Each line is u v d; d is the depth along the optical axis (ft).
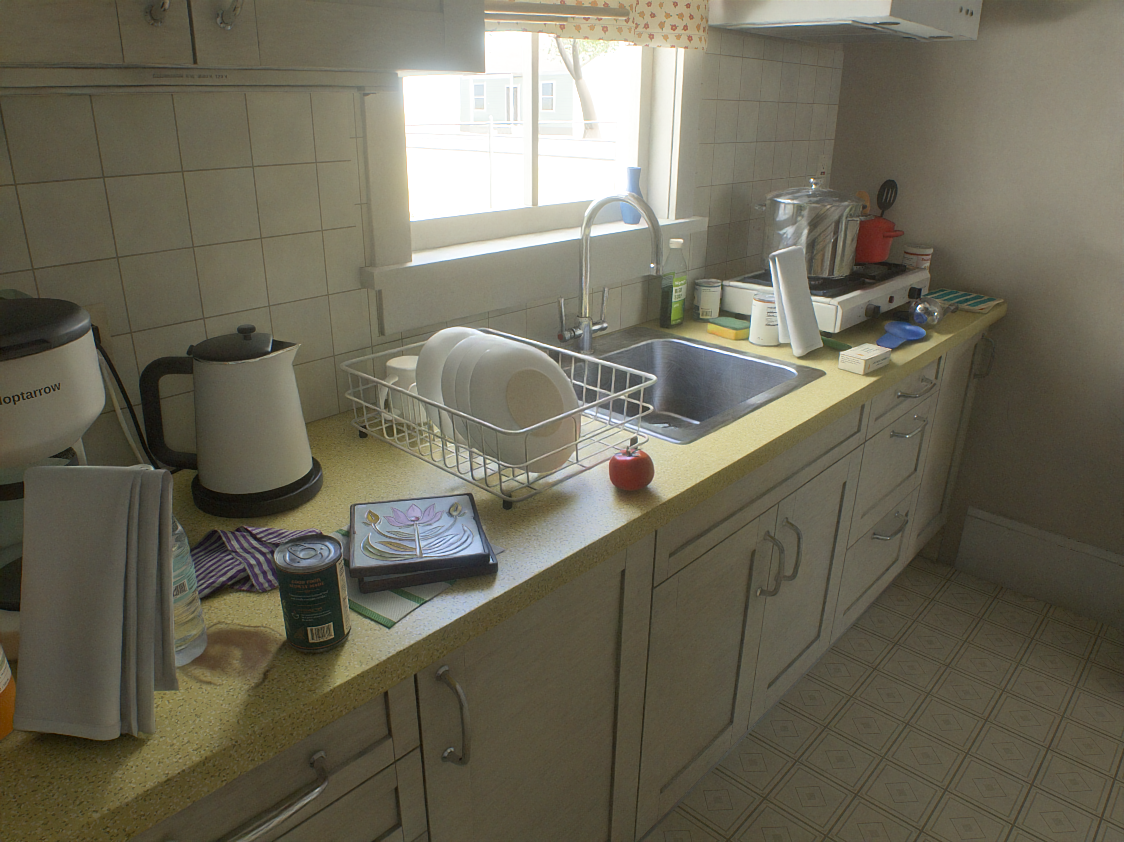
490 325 5.283
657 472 3.892
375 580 2.900
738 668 5.189
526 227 5.624
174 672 2.231
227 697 2.374
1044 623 7.556
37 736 2.191
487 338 3.895
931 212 7.742
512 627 3.235
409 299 4.694
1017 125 6.998
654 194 6.481
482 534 3.140
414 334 4.833
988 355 7.725
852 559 6.321
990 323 7.150
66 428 2.385
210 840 2.416
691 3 5.557
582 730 3.927
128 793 2.017
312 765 2.604
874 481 6.289
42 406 2.303
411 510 3.319
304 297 4.217
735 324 6.134
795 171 7.775
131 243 3.496
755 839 5.298
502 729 3.419
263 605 2.823
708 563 4.403
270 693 2.396
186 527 3.336
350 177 4.226
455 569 2.978
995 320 7.263
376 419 4.304
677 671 4.544
